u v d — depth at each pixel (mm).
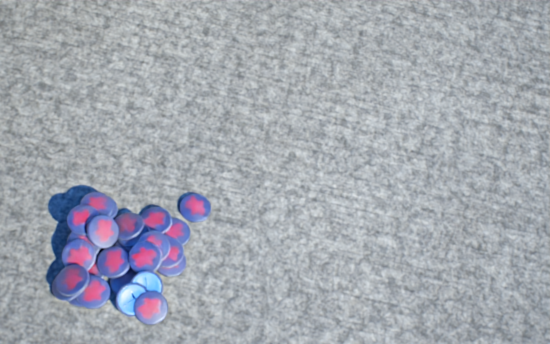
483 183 933
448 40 1020
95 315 786
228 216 858
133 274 807
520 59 1027
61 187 840
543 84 1015
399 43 1004
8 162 842
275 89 941
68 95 890
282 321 817
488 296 869
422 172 925
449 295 862
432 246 885
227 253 839
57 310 782
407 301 850
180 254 819
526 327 861
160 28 952
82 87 898
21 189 831
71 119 877
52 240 813
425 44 1011
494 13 1054
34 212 823
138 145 877
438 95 979
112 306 793
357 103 953
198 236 842
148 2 965
